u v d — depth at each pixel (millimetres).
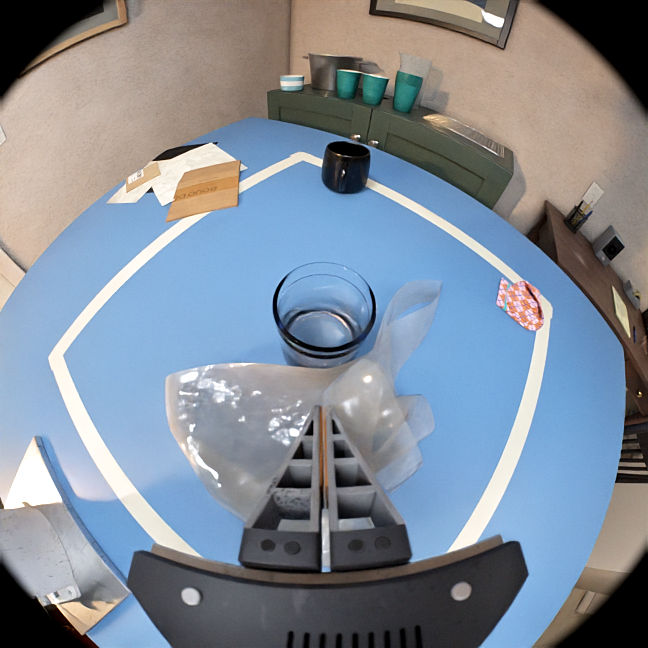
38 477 148
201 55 490
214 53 519
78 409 225
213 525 194
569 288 394
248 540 54
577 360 308
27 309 282
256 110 964
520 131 548
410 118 568
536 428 253
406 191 460
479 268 375
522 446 242
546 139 485
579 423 252
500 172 497
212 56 527
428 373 286
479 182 576
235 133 587
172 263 339
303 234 374
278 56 738
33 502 123
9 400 193
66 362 251
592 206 506
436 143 562
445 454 242
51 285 312
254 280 330
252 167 472
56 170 379
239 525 198
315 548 53
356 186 412
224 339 290
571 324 345
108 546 147
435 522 205
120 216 399
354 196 432
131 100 446
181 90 578
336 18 485
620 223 421
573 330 339
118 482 195
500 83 433
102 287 314
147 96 486
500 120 573
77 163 444
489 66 397
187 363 273
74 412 222
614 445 221
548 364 300
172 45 360
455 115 690
